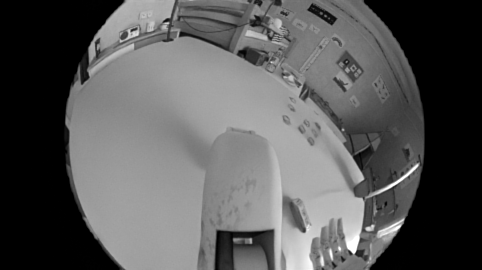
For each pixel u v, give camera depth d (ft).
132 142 0.482
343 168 1.265
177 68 0.979
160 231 0.326
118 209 0.242
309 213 0.697
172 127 0.659
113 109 0.469
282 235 0.543
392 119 3.098
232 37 1.842
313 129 1.327
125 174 0.377
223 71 1.235
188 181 0.545
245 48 2.314
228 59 1.498
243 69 1.458
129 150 0.451
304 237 0.564
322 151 1.190
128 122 0.515
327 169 1.065
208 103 0.880
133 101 0.596
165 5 1.020
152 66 0.861
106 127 0.390
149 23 0.932
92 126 0.286
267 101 1.218
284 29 2.642
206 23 1.884
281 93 1.484
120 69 0.634
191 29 1.993
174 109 0.729
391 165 2.522
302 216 0.581
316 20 3.368
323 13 2.612
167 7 1.164
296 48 5.675
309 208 0.722
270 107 1.178
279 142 0.958
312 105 5.525
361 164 5.288
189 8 1.832
